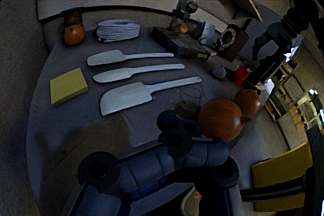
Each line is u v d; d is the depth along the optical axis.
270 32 0.119
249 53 0.799
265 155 1.434
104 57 0.216
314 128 0.144
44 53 0.267
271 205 0.592
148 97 0.191
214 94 0.269
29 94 0.183
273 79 3.171
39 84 0.144
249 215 0.758
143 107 0.186
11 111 0.095
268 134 1.839
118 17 0.389
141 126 0.166
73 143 0.122
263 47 0.629
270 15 0.358
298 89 1.420
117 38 0.291
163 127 0.079
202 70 0.327
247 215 0.760
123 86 0.190
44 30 0.205
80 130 0.134
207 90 0.269
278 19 0.309
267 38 0.140
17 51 0.085
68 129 0.128
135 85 0.197
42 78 0.153
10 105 0.092
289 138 1.972
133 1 0.312
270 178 0.807
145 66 0.252
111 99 0.167
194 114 0.209
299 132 1.581
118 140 0.145
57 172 0.092
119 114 0.167
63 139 0.118
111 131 0.149
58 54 0.208
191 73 0.292
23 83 0.147
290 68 3.803
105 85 0.190
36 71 0.221
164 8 0.401
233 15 0.570
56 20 0.213
